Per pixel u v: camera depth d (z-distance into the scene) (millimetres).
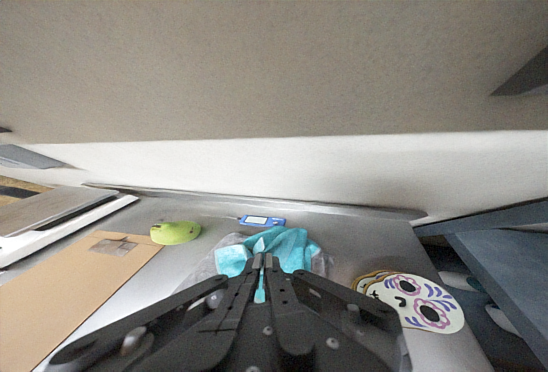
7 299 207
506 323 300
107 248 271
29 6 74
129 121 147
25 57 100
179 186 344
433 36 62
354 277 198
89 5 70
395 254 221
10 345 163
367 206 269
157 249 262
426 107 89
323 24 64
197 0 63
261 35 70
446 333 134
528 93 64
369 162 148
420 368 129
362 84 83
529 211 162
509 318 164
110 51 88
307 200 292
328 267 206
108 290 206
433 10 56
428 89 80
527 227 242
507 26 57
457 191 173
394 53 69
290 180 217
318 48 71
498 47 62
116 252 262
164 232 224
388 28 62
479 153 116
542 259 198
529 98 77
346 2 57
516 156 113
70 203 321
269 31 69
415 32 62
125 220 346
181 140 164
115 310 186
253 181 244
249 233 280
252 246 220
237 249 215
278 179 221
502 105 82
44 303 198
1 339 168
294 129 123
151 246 269
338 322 64
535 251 208
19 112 163
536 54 62
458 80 75
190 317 68
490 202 185
